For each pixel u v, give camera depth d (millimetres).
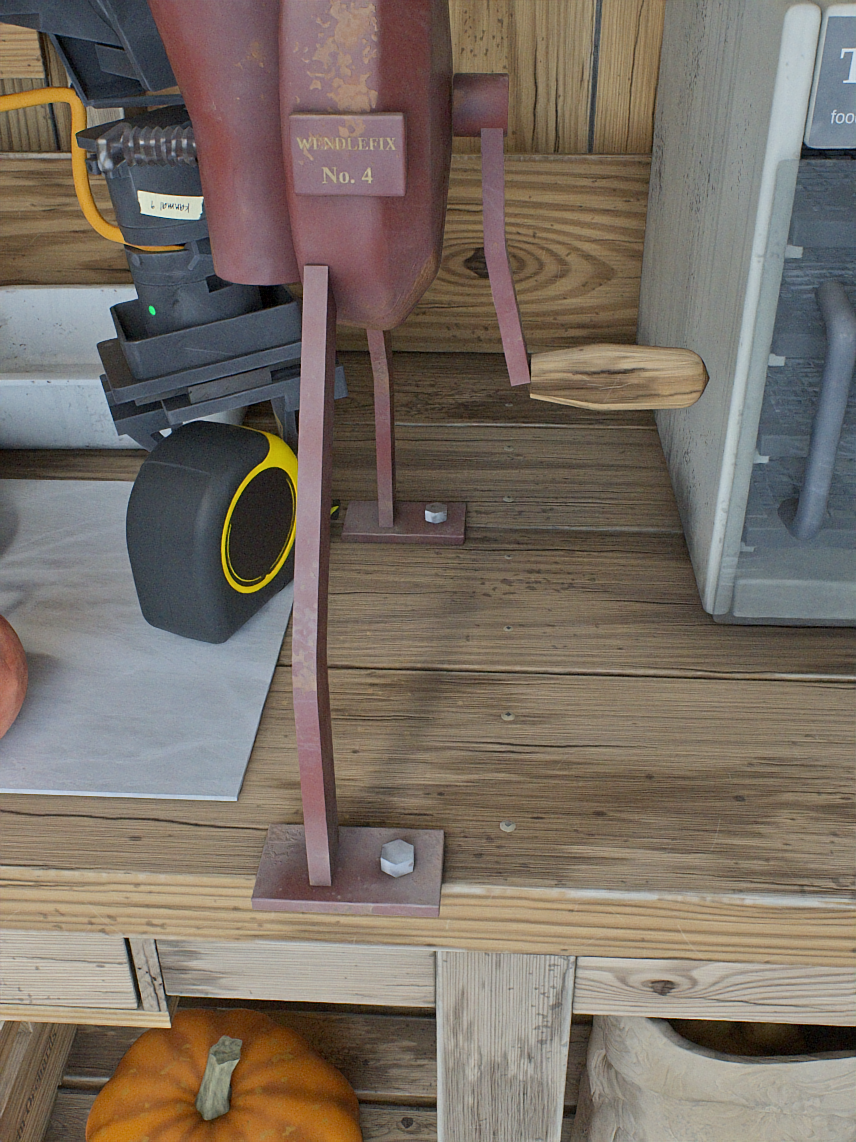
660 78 774
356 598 611
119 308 577
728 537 547
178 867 450
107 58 508
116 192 513
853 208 509
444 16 394
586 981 530
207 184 430
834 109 445
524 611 599
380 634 582
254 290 551
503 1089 568
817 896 435
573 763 500
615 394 466
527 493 710
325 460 393
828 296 460
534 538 662
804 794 482
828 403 459
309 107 354
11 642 489
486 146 423
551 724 522
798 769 495
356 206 367
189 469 537
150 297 536
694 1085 722
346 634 583
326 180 358
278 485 576
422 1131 1050
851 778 490
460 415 807
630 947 453
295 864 443
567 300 874
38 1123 1032
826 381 455
